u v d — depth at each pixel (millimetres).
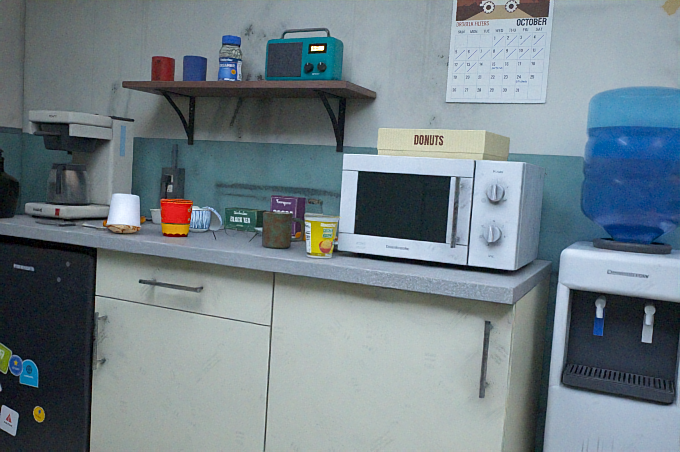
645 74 1819
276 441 1689
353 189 1704
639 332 1628
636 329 1631
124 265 1879
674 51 1787
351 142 2201
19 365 2061
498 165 1545
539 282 1728
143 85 2253
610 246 1627
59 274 1975
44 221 2062
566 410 1605
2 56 2738
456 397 1483
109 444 1933
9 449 2101
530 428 1852
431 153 1707
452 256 1600
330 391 1617
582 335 1685
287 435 1675
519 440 1675
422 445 1522
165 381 1834
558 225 1933
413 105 2105
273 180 2334
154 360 1848
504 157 1783
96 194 2378
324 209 2254
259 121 2348
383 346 1553
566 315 1604
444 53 2055
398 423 1545
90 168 2385
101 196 2368
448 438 1495
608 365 1662
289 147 2302
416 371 1521
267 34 2319
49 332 2003
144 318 1856
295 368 1656
